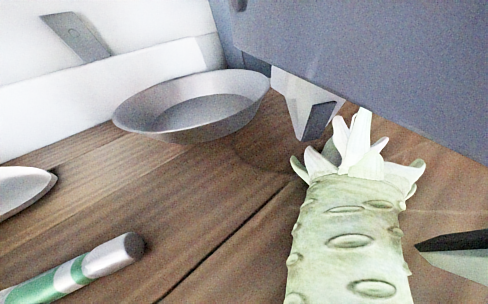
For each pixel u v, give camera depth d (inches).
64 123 5.98
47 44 5.25
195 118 5.14
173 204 3.24
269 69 7.44
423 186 2.72
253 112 4.21
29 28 4.88
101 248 2.33
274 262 2.26
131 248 2.40
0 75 5.00
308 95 2.18
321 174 2.30
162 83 5.89
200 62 7.97
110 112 6.71
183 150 4.51
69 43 5.42
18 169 4.25
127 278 2.40
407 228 2.31
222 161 3.94
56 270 2.22
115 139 5.62
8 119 5.08
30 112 5.29
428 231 2.25
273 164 3.61
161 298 2.21
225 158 4.00
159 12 6.57
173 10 6.82
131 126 4.23
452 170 2.85
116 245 2.32
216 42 8.71
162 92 5.91
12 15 4.59
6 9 4.49
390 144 3.50
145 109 5.42
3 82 5.11
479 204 2.39
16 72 5.16
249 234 2.59
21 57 5.07
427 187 2.70
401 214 2.46
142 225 3.01
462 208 2.39
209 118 4.99
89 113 6.28
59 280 2.12
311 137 2.94
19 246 3.12
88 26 5.59
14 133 5.32
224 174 3.62
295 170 3.07
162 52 6.73
